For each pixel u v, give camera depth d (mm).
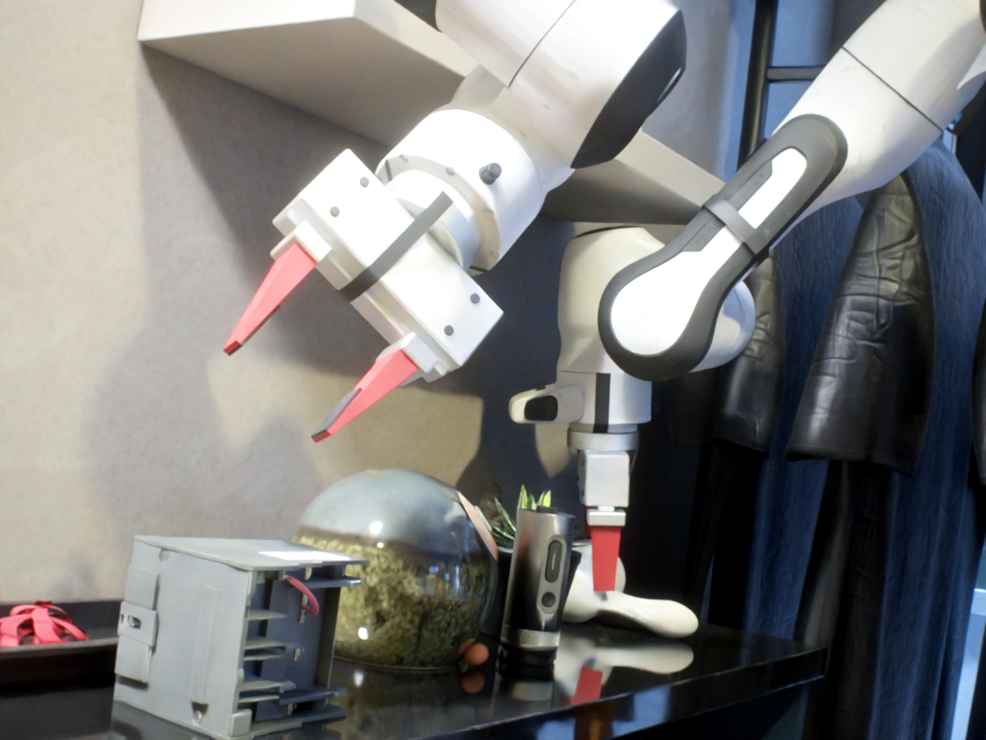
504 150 701
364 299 673
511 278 1281
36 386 816
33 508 822
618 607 1135
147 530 907
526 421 1136
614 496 1108
